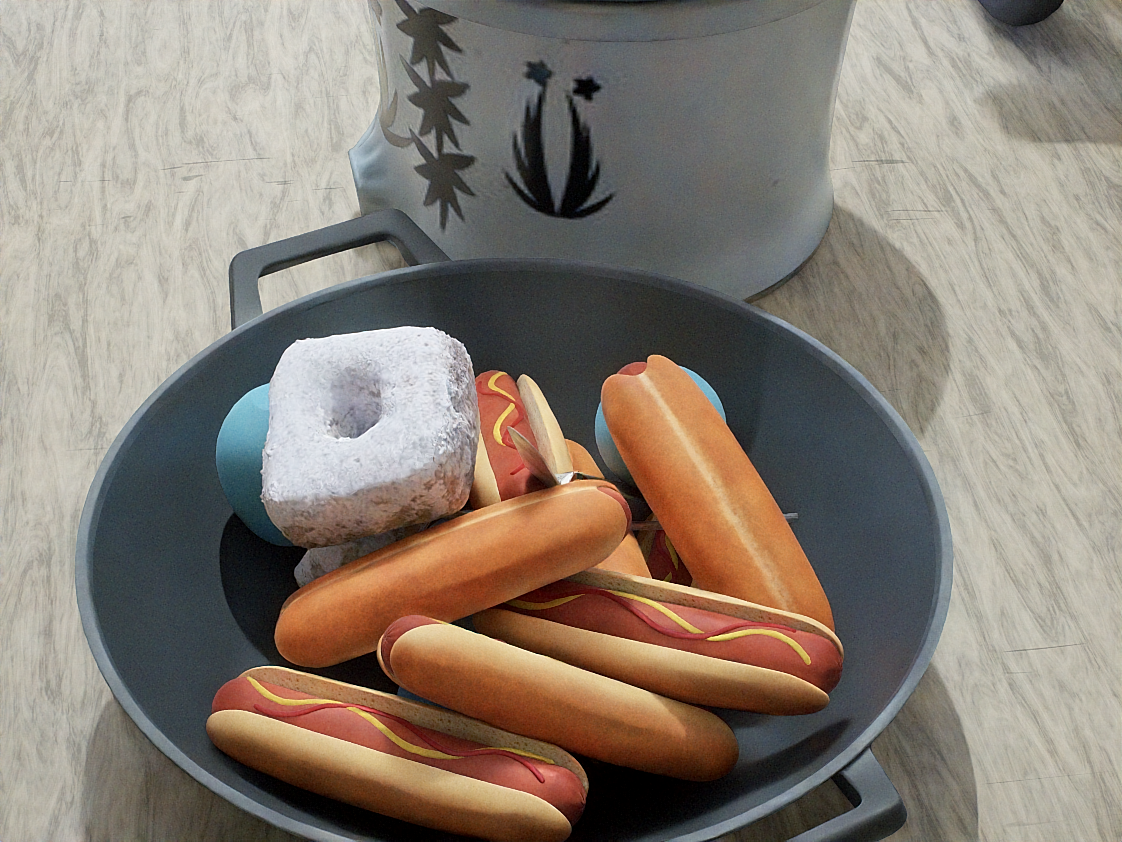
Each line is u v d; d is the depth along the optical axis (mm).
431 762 703
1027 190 1126
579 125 937
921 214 1106
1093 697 827
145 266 1061
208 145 1155
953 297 1046
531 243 995
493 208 991
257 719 711
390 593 727
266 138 1162
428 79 964
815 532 849
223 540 846
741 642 723
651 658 724
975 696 827
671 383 811
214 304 1035
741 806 700
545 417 852
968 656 845
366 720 714
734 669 714
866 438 845
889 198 1118
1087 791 789
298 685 735
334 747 703
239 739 711
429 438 734
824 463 859
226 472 820
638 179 960
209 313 1029
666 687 725
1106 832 773
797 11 910
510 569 723
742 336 896
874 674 752
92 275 1054
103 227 1089
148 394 977
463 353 779
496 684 698
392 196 1047
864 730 703
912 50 1250
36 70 1220
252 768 719
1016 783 791
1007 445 953
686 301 909
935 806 782
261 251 905
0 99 1193
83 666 836
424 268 917
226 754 722
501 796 690
